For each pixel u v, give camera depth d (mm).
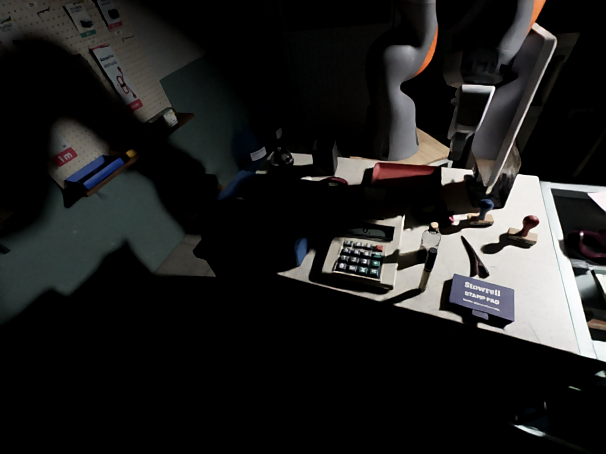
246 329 1578
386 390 1063
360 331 957
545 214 684
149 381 1456
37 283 1356
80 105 1368
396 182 842
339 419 1222
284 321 1042
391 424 1183
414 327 629
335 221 707
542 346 493
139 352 1575
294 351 1145
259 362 1442
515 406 734
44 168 1284
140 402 1391
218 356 1494
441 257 643
